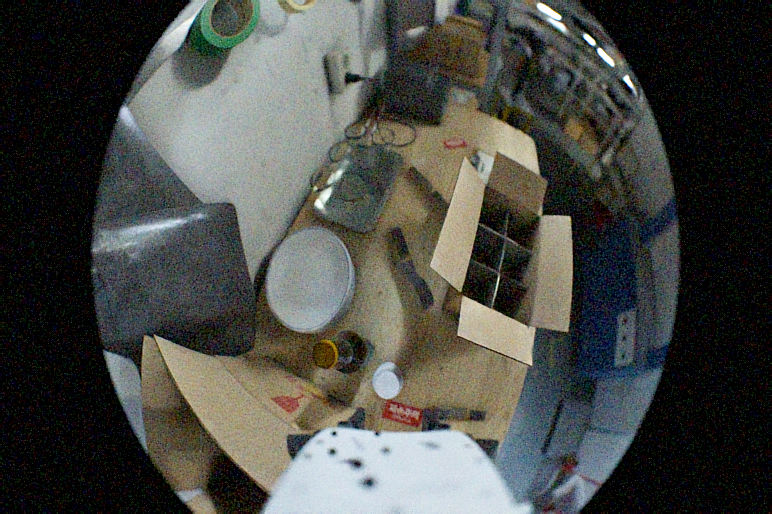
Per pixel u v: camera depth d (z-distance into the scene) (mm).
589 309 913
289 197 494
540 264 315
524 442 829
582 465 449
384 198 524
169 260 146
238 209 339
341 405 344
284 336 421
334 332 424
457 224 321
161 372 112
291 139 418
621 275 623
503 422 324
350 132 667
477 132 637
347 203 537
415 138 620
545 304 276
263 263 469
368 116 682
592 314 863
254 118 289
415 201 531
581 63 1003
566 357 1005
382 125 655
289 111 370
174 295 151
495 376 368
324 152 571
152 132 97
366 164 585
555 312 255
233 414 127
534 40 734
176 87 102
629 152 711
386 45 602
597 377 716
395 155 578
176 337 158
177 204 170
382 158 591
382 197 538
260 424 147
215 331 235
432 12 778
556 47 1638
